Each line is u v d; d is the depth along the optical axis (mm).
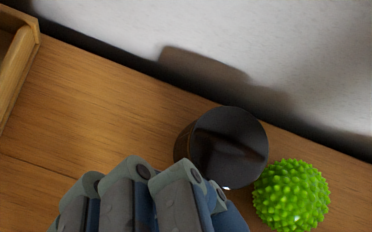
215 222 129
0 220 483
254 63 473
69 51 532
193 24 433
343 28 358
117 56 585
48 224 494
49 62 524
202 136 461
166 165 538
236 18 396
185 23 436
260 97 562
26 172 498
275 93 534
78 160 514
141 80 548
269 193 497
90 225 122
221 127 466
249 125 476
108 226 112
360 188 598
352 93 467
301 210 484
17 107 507
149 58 556
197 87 601
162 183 116
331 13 344
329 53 403
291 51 422
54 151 509
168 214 107
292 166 505
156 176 120
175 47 498
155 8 426
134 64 594
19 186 493
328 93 486
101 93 533
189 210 104
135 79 546
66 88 524
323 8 341
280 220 494
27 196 494
